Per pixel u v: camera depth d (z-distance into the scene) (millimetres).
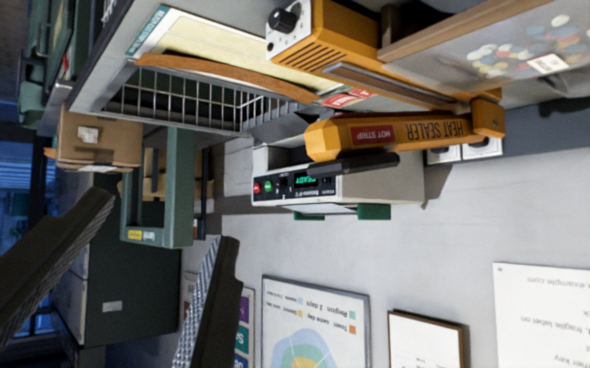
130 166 1072
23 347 3686
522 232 792
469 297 872
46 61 1453
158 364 2455
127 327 2042
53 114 1090
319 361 1243
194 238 1828
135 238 1277
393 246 1050
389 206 915
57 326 2623
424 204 981
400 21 416
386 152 457
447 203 931
